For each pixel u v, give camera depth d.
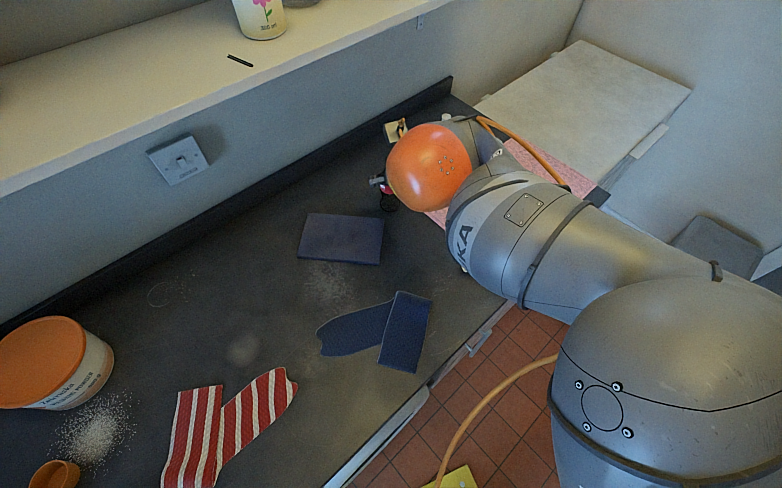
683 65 1.366
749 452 0.172
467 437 1.431
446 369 1.247
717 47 1.266
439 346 0.732
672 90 1.335
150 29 0.520
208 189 0.807
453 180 0.486
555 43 1.566
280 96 0.781
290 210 0.919
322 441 0.633
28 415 0.646
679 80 1.401
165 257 0.827
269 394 0.671
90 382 0.642
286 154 0.901
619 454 0.193
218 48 0.496
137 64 0.470
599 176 1.081
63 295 0.713
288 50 0.497
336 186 0.968
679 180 1.604
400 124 0.651
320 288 0.798
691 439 0.173
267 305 0.773
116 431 0.635
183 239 0.829
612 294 0.247
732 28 1.212
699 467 0.172
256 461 0.615
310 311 0.768
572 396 0.219
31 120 0.405
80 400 0.646
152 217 0.755
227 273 0.814
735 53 1.240
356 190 0.961
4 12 0.437
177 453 0.613
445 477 1.345
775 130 1.274
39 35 0.470
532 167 1.018
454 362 1.312
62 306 0.726
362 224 0.885
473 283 0.814
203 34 0.516
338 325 0.748
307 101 0.840
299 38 0.515
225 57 0.484
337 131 0.975
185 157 0.703
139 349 0.715
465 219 0.376
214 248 0.850
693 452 0.173
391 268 0.831
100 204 0.664
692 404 0.175
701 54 1.309
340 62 0.833
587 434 0.208
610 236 0.316
